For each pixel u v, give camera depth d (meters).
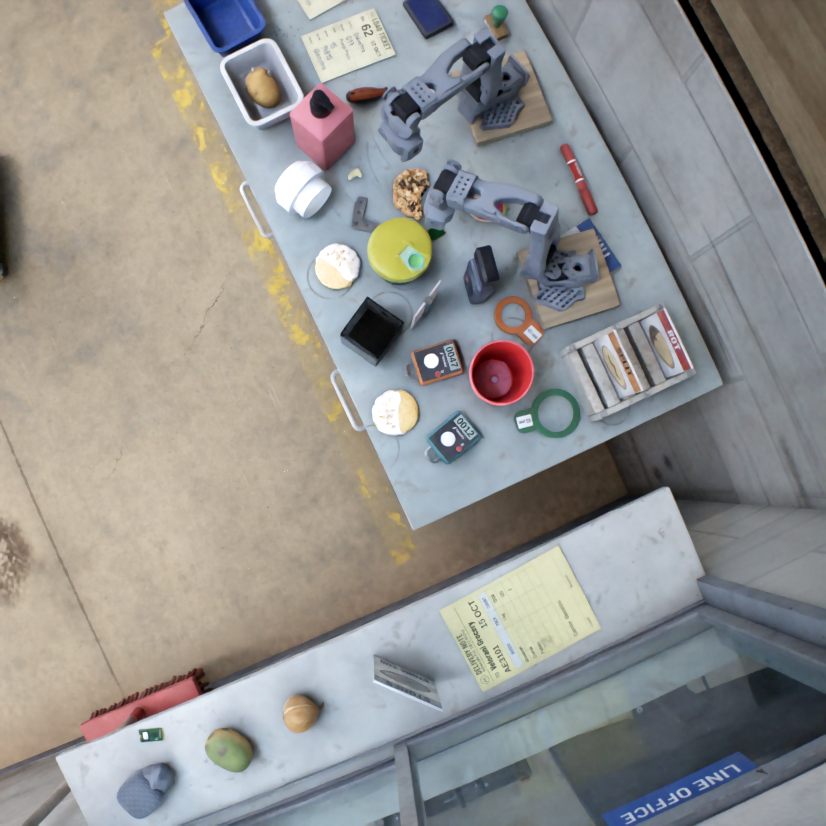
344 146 1.272
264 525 2.202
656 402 1.255
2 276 2.233
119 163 2.220
